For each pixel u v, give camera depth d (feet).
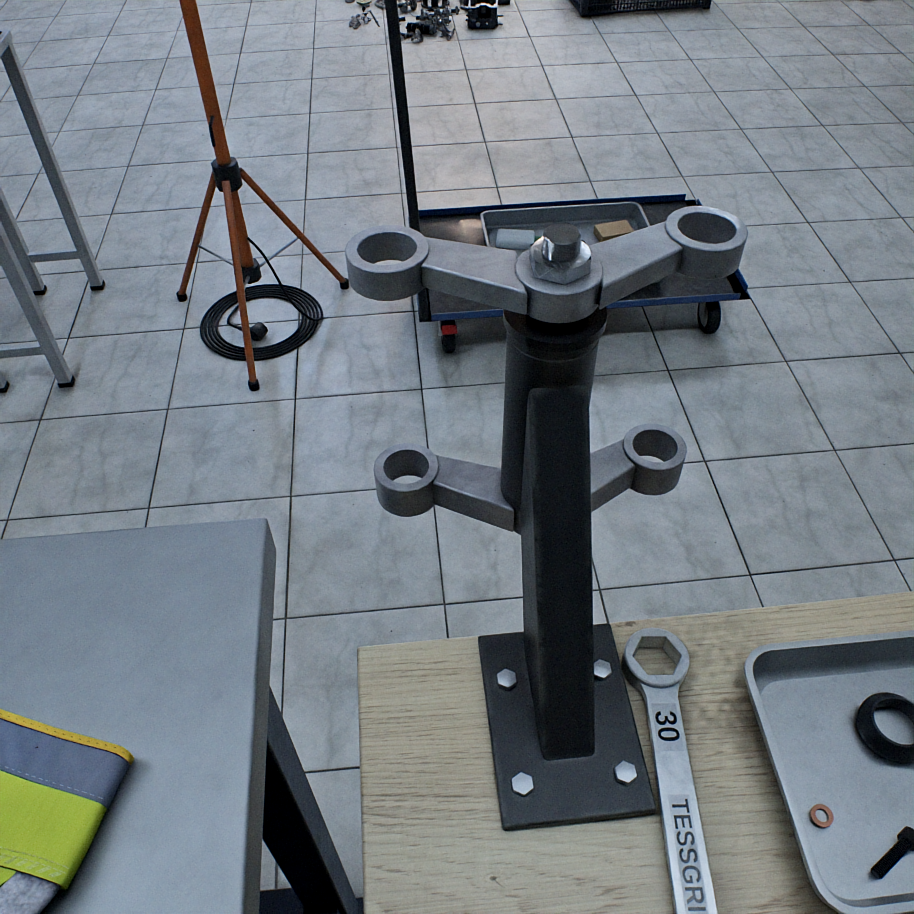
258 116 9.651
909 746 1.754
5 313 7.189
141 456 6.013
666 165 8.752
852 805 1.728
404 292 1.503
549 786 1.748
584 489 1.624
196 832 1.402
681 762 1.765
